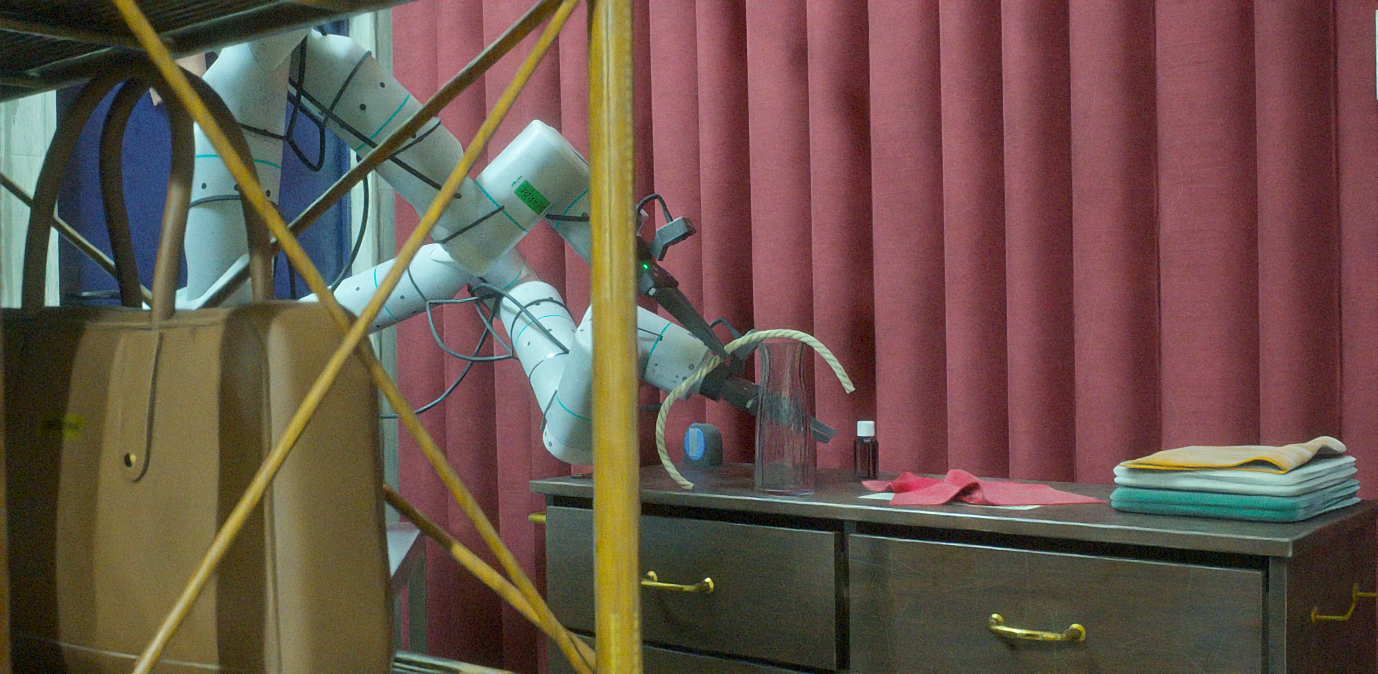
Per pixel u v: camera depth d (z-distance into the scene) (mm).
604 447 737
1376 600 1880
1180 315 2056
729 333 2543
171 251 716
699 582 1971
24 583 748
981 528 1693
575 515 2114
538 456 2827
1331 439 1801
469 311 2974
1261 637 1499
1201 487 1642
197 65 2713
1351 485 1733
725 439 2546
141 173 2748
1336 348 1948
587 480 2150
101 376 721
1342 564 1664
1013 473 2196
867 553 1800
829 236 2388
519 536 2933
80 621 721
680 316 1947
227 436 678
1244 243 2013
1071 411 2202
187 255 1675
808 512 1847
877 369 2382
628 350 737
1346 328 1913
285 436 585
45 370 749
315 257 3064
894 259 2336
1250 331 2019
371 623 712
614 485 736
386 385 632
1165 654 1563
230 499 676
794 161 2465
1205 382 2036
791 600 1875
